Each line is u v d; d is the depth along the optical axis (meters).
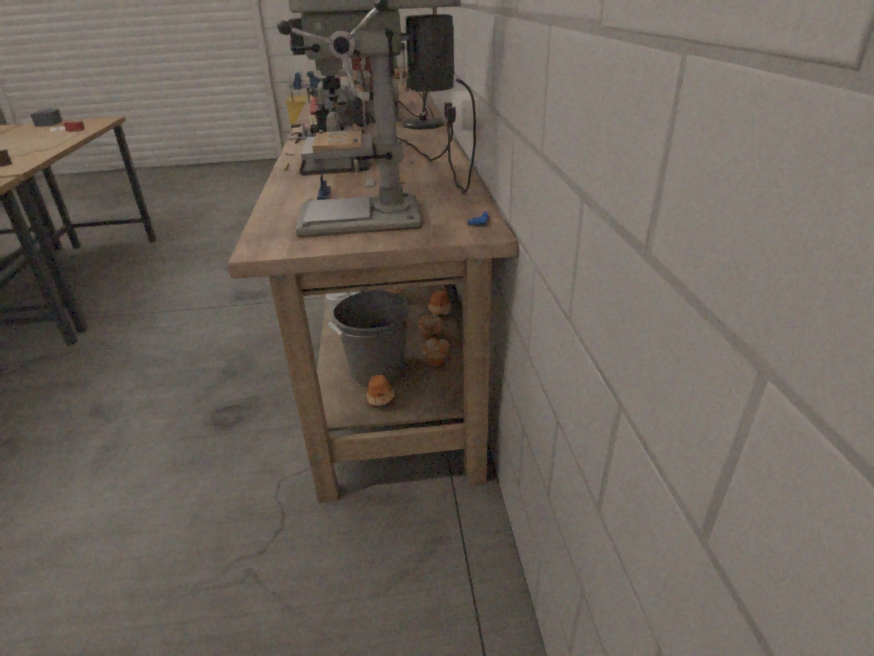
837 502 0.383
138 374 2.369
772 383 0.446
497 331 1.607
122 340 2.605
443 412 1.730
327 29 1.125
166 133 5.056
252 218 1.415
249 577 1.537
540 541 1.302
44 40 4.544
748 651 0.503
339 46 1.102
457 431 1.696
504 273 1.436
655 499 0.675
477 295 1.426
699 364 0.553
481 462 1.754
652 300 0.641
